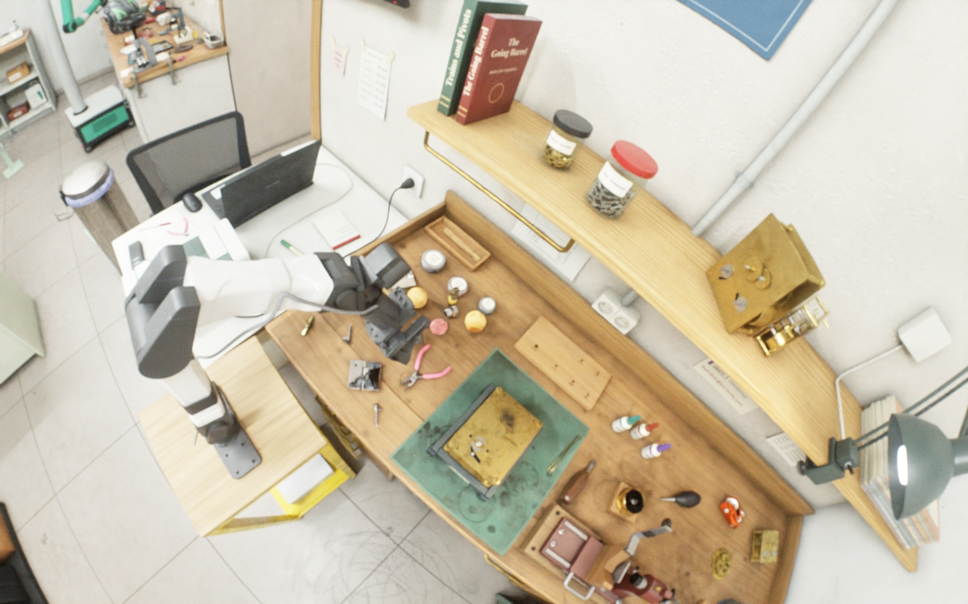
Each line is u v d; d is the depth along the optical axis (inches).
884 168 13.32
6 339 29.60
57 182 57.62
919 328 14.44
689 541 27.23
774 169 18.62
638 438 32.07
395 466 25.26
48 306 43.58
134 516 34.66
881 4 8.38
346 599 40.69
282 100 79.89
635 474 30.18
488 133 23.40
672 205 25.15
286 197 43.73
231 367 24.48
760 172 19.39
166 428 19.91
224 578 35.86
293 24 65.54
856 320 18.83
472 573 48.47
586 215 21.17
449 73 20.82
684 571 25.32
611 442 31.50
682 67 18.90
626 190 19.48
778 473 30.79
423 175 41.55
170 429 20.01
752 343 19.64
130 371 46.64
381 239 34.62
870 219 15.37
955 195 10.30
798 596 22.04
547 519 24.55
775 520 30.47
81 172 37.13
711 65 17.64
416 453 26.25
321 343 28.92
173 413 20.73
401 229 36.11
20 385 33.52
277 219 41.84
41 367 37.63
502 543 23.90
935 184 11.13
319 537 45.08
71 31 42.12
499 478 23.21
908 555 12.96
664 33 18.23
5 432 27.70
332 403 26.46
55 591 19.93
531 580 22.68
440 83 31.94
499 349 33.87
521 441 25.22
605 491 28.53
